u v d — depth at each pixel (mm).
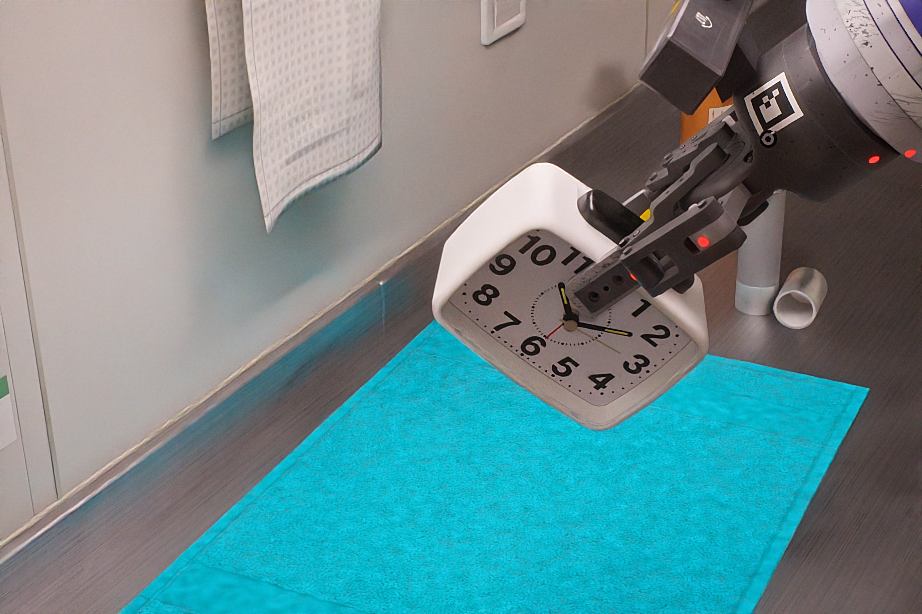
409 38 1316
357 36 1130
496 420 1237
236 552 1096
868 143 749
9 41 941
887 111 726
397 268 1361
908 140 736
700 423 1229
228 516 1133
